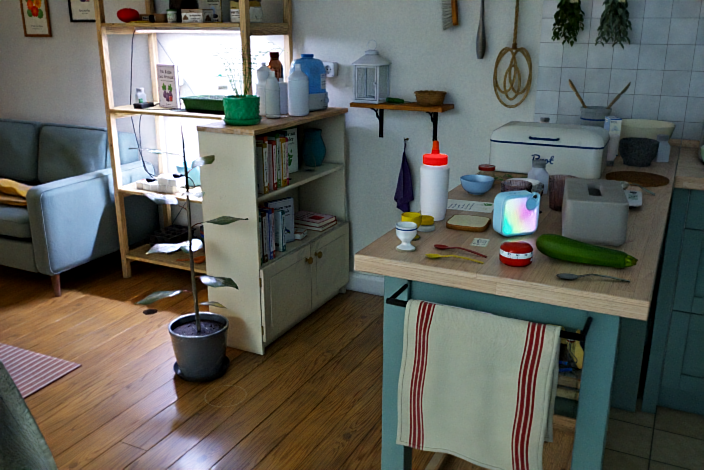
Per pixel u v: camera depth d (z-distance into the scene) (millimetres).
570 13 2700
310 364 2861
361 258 1471
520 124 2288
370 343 3049
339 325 3231
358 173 3459
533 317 1400
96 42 4008
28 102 4404
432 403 1410
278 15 3421
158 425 2427
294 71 2990
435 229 1648
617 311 1254
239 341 2978
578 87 2868
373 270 1466
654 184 2074
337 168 3349
